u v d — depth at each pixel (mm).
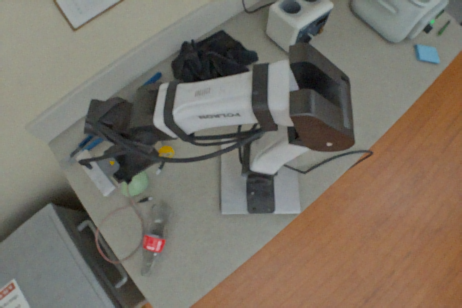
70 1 485
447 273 1433
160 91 370
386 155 1670
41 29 502
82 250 747
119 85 782
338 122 296
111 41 660
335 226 1542
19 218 955
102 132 403
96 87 722
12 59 503
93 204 697
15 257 710
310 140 329
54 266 705
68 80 659
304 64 290
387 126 759
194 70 757
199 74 756
